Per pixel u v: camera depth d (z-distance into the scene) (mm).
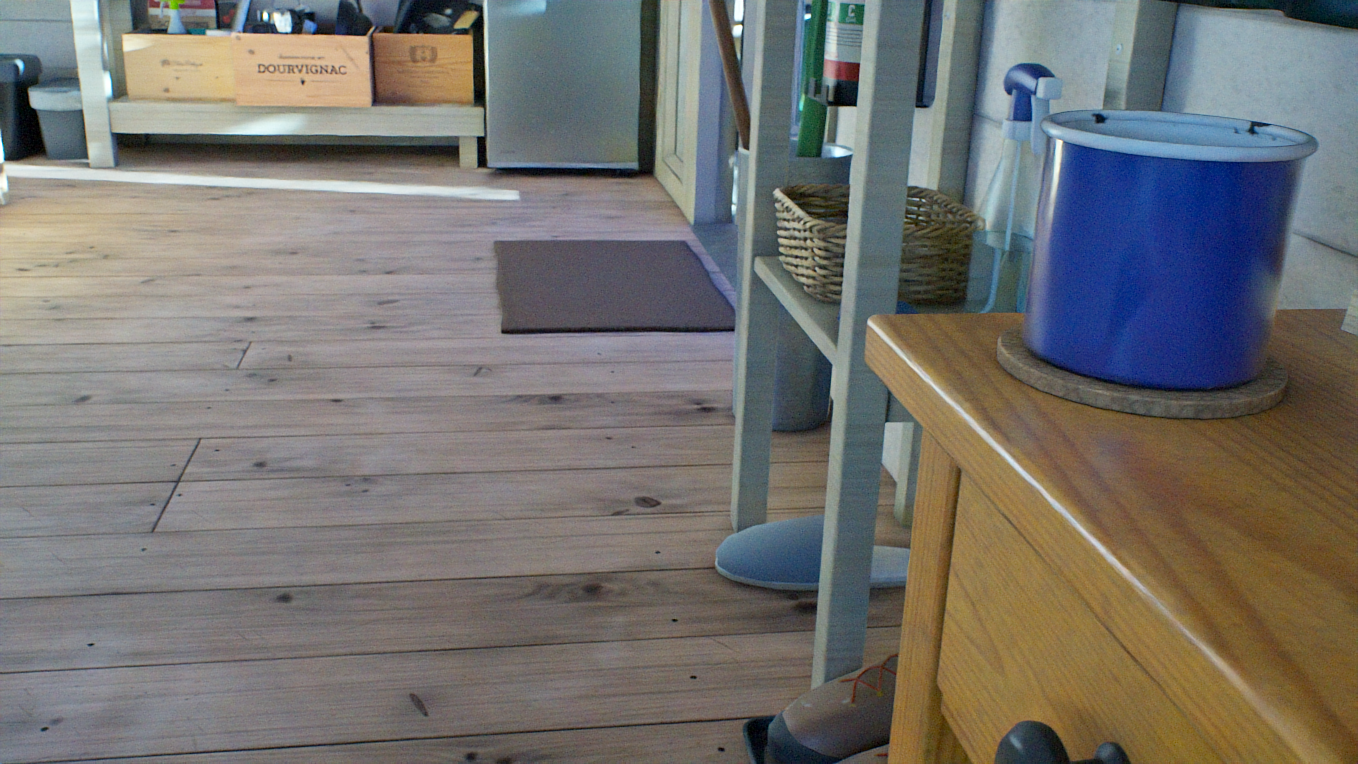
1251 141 433
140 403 1919
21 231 2918
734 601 1411
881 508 1655
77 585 1395
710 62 3074
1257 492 345
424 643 1308
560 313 2421
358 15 3881
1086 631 368
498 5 3575
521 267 2726
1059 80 1073
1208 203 381
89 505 1585
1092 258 400
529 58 3633
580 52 3649
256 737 1148
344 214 3200
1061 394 410
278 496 1629
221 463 1720
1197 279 389
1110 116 448
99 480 1655
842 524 1127
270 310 2397
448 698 1216
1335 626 277
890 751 542
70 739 1137
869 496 1122
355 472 1707
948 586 476
